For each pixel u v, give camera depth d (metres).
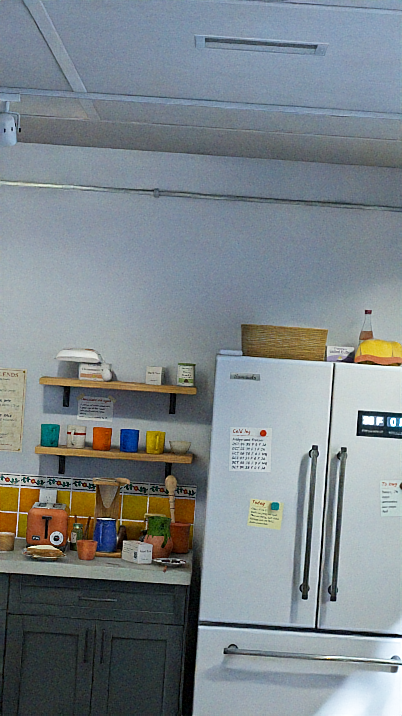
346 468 6.601
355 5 3.894
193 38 4.474
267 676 6.614
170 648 6.704
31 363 7.364
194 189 7.351
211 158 7.348
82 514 7.363
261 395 6.598
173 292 7.358
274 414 6.599
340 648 6.612
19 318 7.362
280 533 6.606
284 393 6.598
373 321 7.357
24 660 6.714
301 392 6.597
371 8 3.906
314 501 6.604
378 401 6.597
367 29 4.180
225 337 7.360
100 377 7.221
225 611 6.611
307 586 6.552
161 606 6.709
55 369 7.364
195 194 7.311
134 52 4.764
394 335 7.357
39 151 7.350
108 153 7.349
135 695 6.715
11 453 7.371
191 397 7.364
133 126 6.500
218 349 7.361
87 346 7.362
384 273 7.353
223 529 6.606
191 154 7.348
